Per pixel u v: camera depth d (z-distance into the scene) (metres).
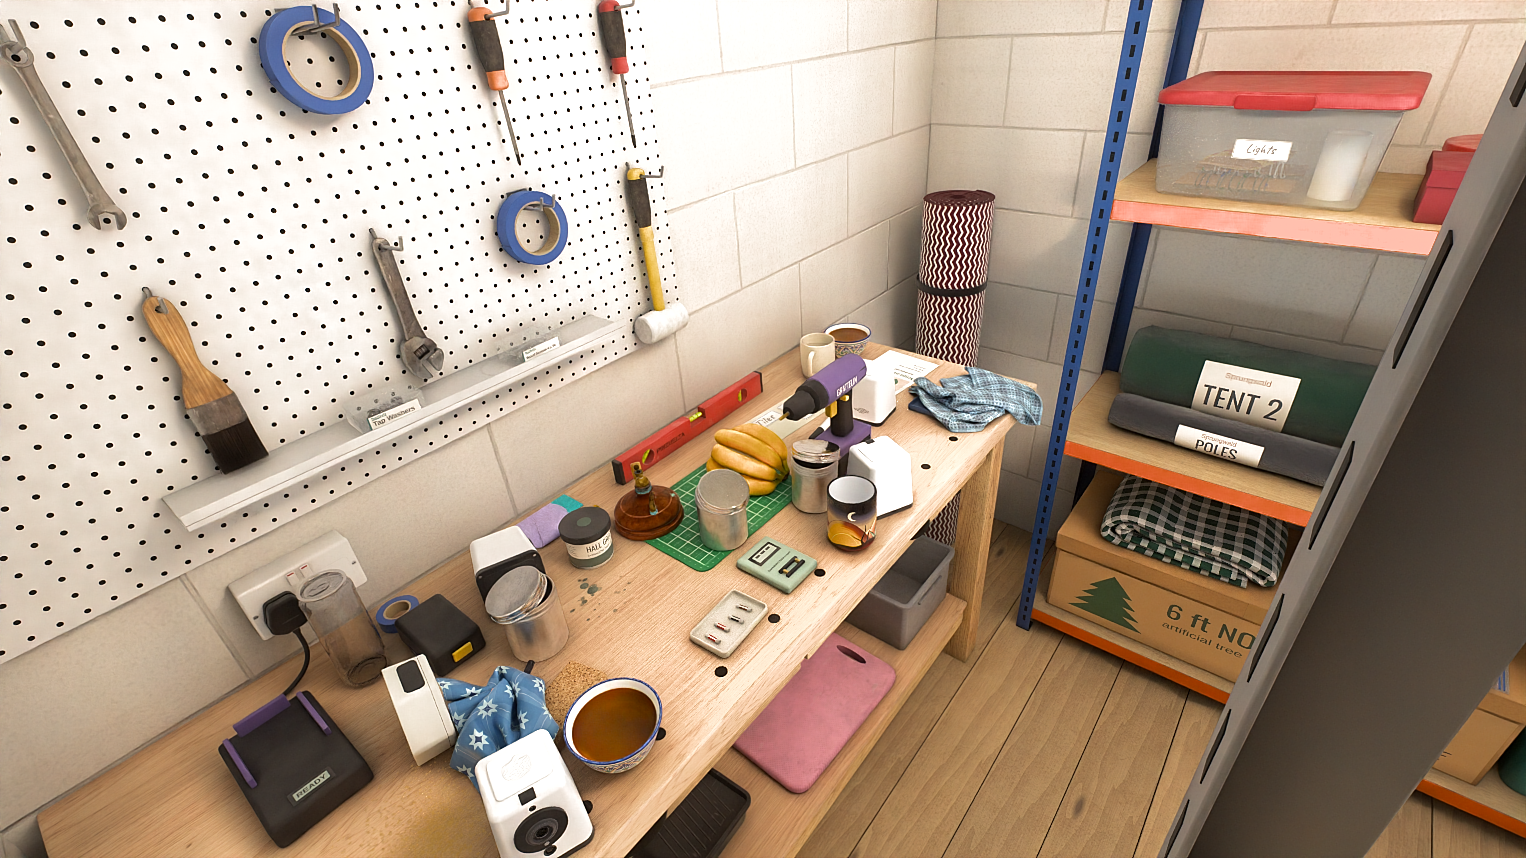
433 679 0.848
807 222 1.732
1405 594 0.142
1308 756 0.172
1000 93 1.905
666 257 1.363
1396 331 0.123
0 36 0.639
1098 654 2.028
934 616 1.872
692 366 1.553
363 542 1.075
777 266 1.689
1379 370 0.126
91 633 0.841
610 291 1.279
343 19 0.839
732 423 1.534
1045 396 2.224
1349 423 1.543
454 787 0.843
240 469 0.878
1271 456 1.545
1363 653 0.152
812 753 1.524
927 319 2.034
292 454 0.902
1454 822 1.576
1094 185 1.859
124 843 0.809
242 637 0.977
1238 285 1.752
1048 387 2.203
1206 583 1.741
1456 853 1.521
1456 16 1.328
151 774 0.884
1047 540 2.455
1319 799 0.175
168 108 0.741
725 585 1.107
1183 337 1.751
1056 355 2.139
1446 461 0.128
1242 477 1.578
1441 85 1.380
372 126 0.897
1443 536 0.133
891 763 1.782
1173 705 1.872
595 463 1.408
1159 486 1.915
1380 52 1.413
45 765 0.843
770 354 1.773
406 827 0.803
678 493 1.321
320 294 0.907
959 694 1.943
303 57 0.820
